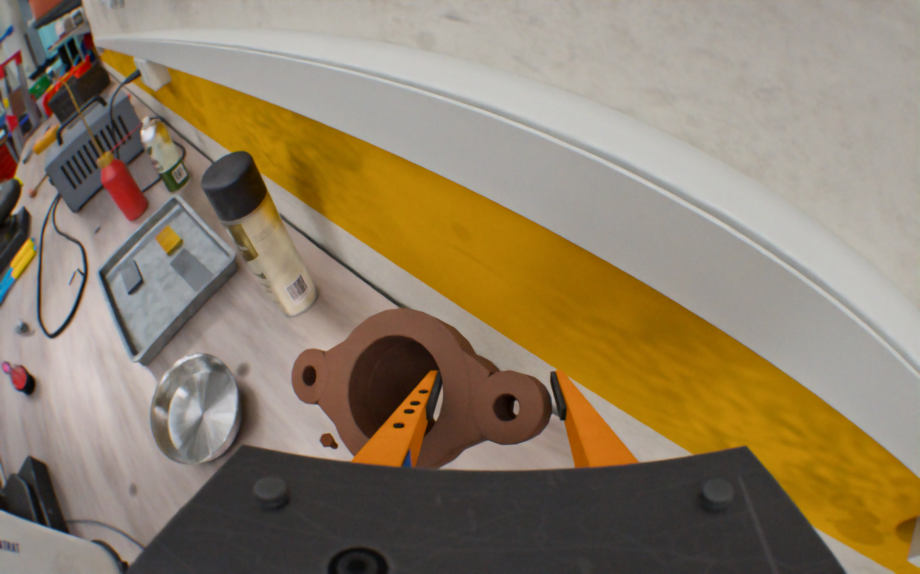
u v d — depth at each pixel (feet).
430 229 1.174
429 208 1.100
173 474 1.250
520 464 1.326
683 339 0.784
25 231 2.314
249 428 1.400
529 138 0.543
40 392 1.385
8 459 1.052
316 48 0.759
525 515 0.177
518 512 0.180
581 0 0.452
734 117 0.427
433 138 0.675
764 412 0.727
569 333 1.069
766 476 0.169
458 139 0.638
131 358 1.462
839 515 0.684
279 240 1.405
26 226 2.384
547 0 0.483
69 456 1.197
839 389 0.403
